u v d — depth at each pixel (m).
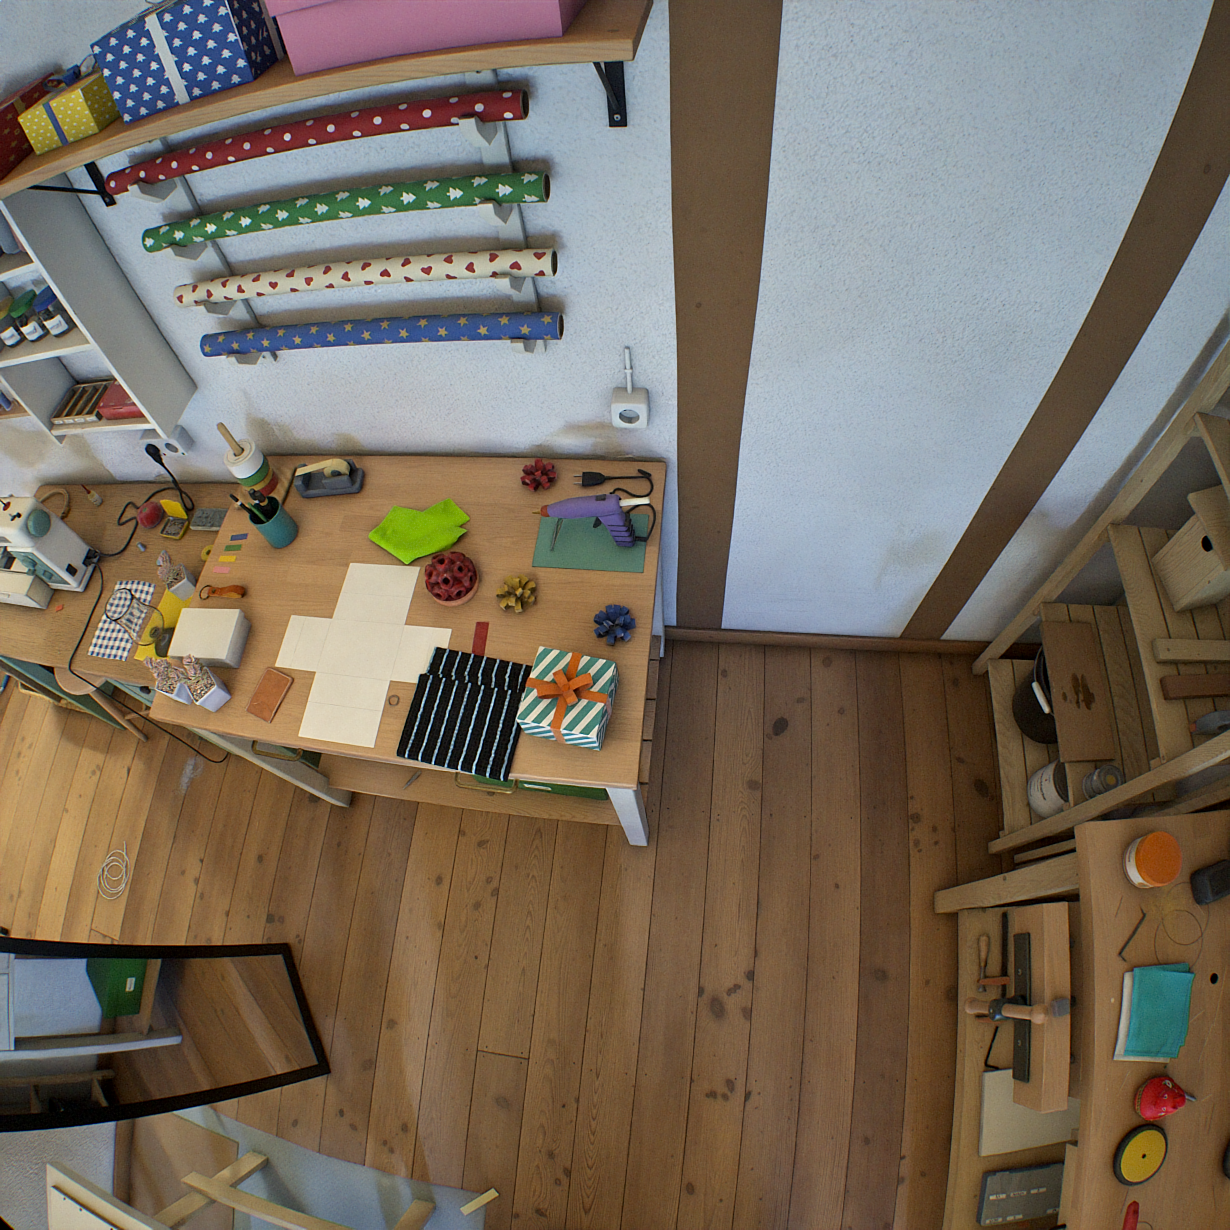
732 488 1.459
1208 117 0.599
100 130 0.590
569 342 1.146
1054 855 1.697
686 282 1.014
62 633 1.370
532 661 1.172
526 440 1.385
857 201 0.854
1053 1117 1.149
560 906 1.731
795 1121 1.401
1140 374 1.020
